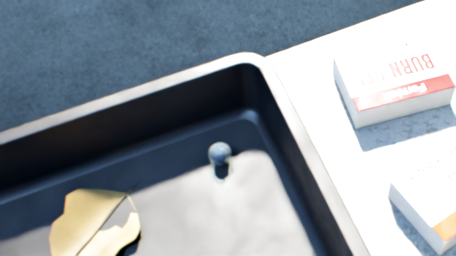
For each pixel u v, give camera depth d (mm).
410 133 453
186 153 435
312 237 405
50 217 407
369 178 434
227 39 1452
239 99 444
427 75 453
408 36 500
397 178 409
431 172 412
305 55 486
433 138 452
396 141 450
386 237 412
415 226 413
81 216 403
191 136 442
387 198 427
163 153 434
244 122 449
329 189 372
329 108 462
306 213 412
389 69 454
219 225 408
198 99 427
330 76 477
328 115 459
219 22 1477
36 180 416
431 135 453
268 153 437
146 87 405
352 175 435
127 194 417
